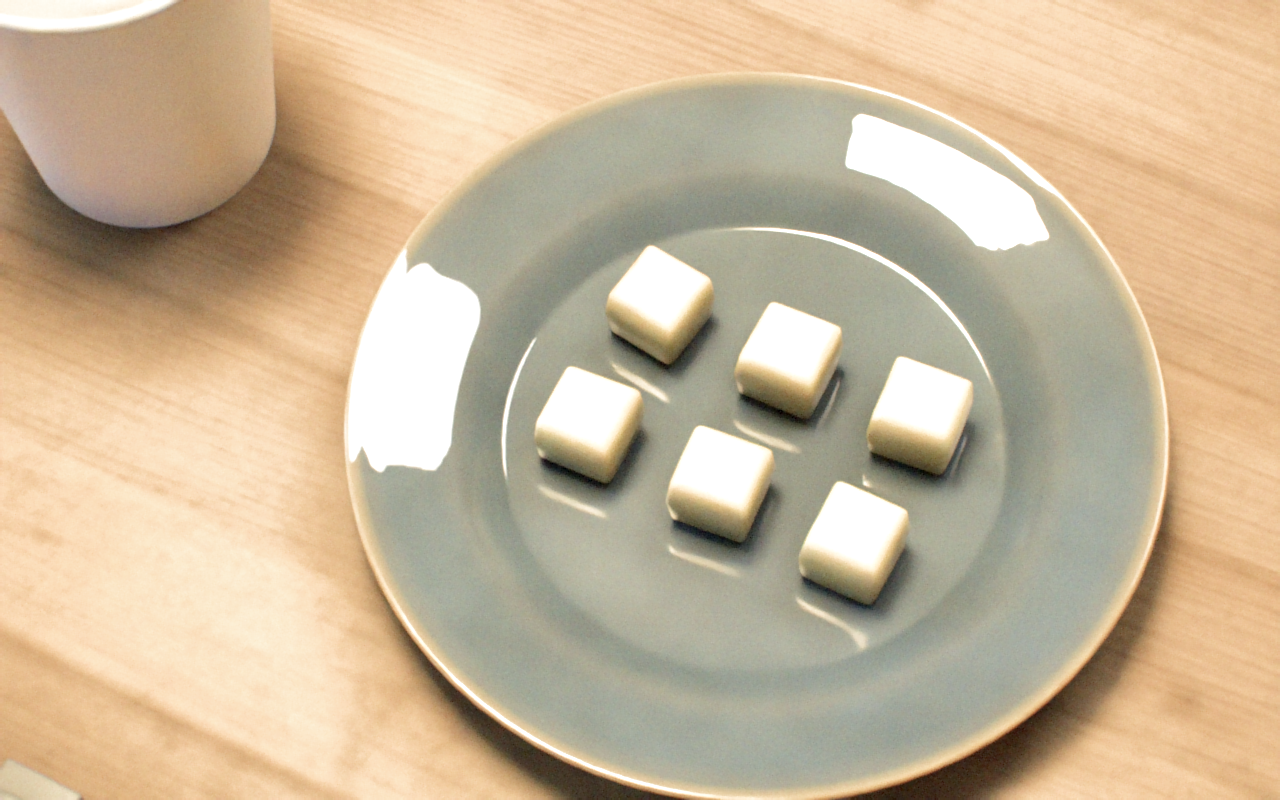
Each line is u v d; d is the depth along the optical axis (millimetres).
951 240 600
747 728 544
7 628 573
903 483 579
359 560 580
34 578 579
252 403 598
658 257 587
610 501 578
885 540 554
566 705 545
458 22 646
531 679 548
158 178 599
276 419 596
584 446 567
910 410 568
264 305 610
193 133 589
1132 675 564
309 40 644
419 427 578
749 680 556
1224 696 561
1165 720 559
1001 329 592
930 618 563
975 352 594
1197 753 556
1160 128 629
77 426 596
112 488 589
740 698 551
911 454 573
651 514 576
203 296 611
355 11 648
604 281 604
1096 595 553
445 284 593
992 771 555
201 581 578
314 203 623
